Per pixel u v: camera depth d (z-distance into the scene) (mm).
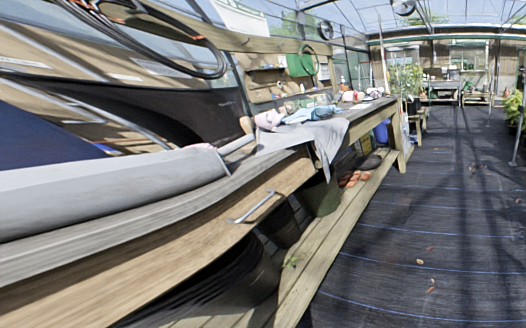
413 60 11664
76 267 178
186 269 223
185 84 1664
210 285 324
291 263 599
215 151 249
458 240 1024
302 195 756
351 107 954
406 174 1755
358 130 874
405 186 1567
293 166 473
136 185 191
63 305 178
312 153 571
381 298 716
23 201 165
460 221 1166
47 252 160
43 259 160
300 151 501
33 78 293
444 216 1216
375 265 881
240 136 491
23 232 170
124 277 193
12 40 1253
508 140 2507
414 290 755
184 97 345
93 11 373
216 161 253
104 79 1364
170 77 1587
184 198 213
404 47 10219
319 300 673
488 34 6071
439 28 6611
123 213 192
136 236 182
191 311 321
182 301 311
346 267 859
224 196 254
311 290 509
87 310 185
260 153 384
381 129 2431
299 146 468
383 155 1560
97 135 1356
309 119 694
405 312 658
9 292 166
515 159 1955
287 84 3306
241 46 607
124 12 412
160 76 1545
